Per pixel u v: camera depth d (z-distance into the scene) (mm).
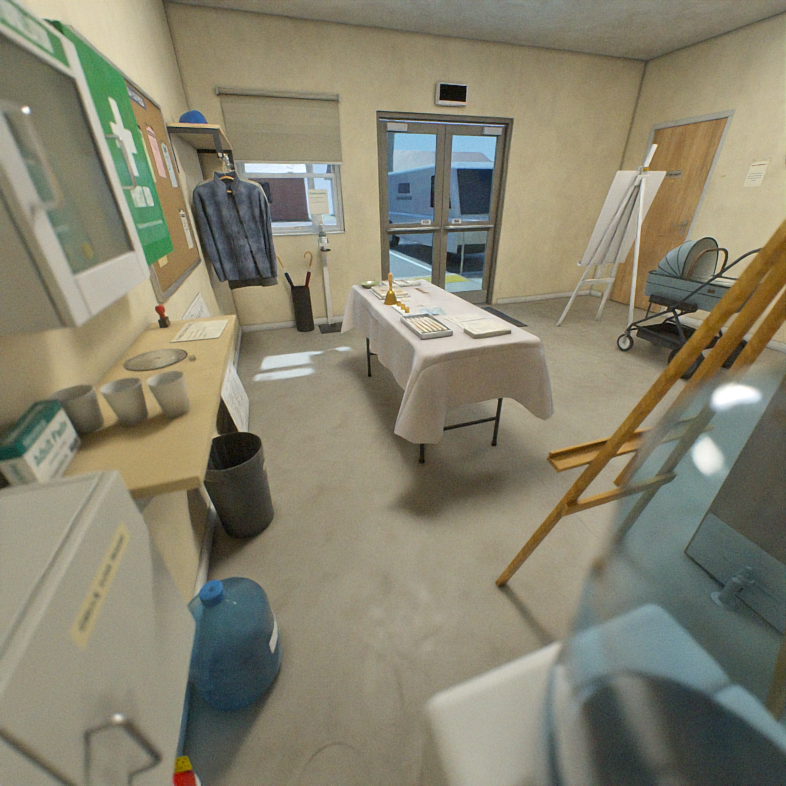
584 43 3656
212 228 2544
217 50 3000
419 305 2257
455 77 3628
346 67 3318
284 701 1097
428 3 2856
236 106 3182
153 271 1429
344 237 3984
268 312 4090
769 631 1256
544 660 374
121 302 1137
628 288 4858
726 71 3492
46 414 601
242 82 3139
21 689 301
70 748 341
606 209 3397
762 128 3315
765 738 293
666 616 412
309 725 1046
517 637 1248
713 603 1344
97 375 923
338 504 1795
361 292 2595
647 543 1576
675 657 374
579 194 4655
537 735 321
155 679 516
